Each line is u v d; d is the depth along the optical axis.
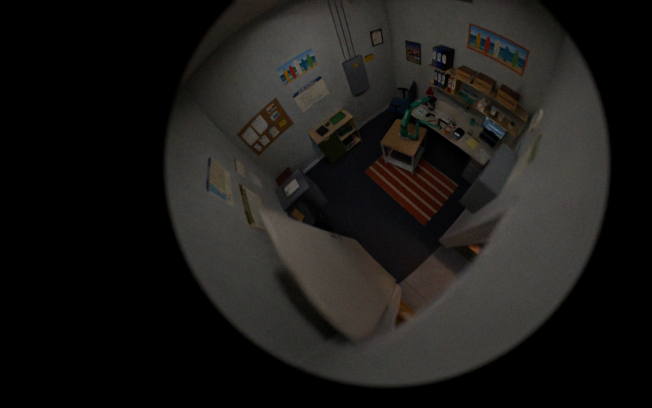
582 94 0.215
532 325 0.061
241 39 0.939
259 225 1.338
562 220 0.185
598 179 0.097
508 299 0.176
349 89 2.895
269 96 1.866
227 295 0.332
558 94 0.562
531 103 1.459
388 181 3.077
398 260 2.380
